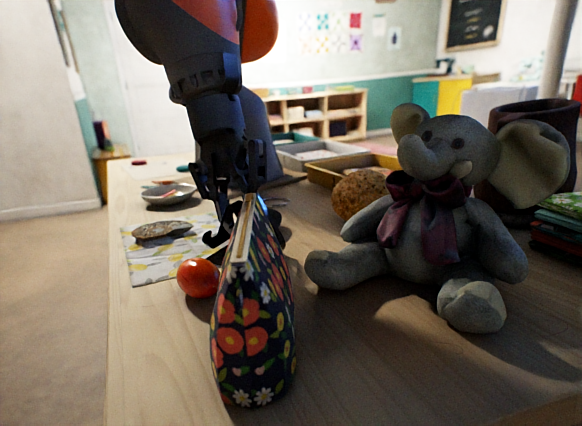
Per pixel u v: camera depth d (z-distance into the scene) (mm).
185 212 876
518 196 490
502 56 6299
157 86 5946
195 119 561
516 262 424
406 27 7091
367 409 334
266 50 1007
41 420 1498
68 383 1659
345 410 334
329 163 1086
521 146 475
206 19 531
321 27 6557
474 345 403
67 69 3835
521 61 5522
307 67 6647
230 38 555
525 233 654
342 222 753
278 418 330
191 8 525
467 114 3481
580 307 459
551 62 2905
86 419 1477
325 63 6739
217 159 586
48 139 3693
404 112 542
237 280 288
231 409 342
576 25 5398
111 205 964
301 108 6448
